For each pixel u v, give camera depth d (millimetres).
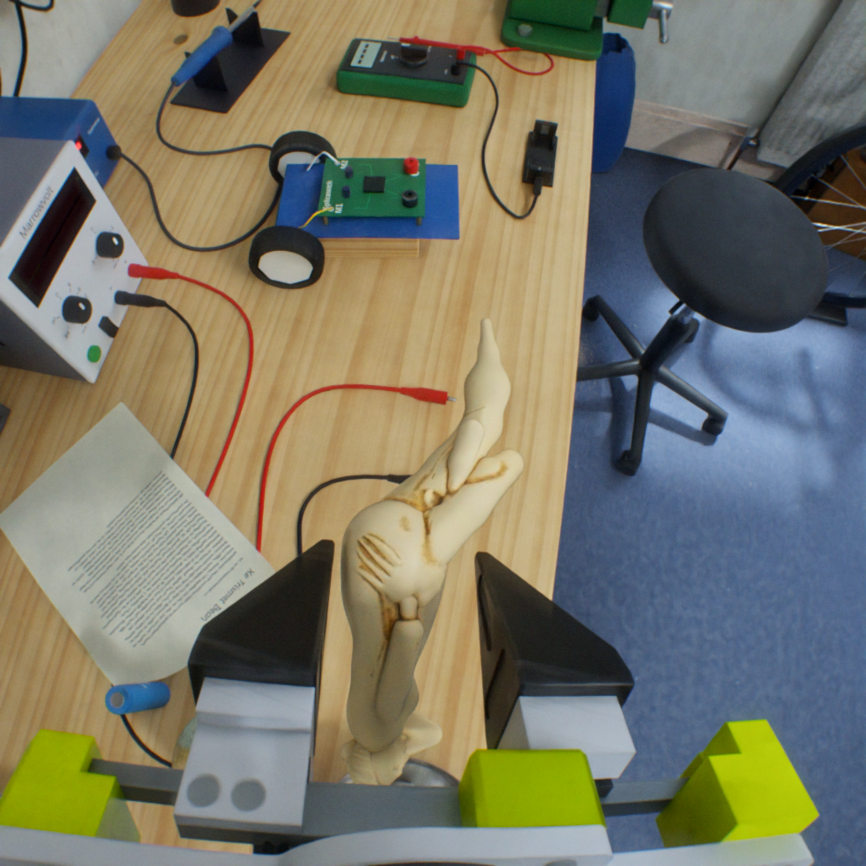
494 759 96
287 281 493
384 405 468
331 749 373
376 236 472
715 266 833
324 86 613
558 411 471
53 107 483
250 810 90
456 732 380
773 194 899
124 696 321
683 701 1117
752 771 104
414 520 158
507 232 538
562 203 554
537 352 490
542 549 429
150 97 607
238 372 475
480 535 432
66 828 89
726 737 113
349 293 507
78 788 95
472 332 495
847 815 1027
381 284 511
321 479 444
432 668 396
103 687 380
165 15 672
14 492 430
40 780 95
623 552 1232
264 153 571
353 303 503
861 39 1143
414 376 478
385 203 467
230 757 98
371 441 456
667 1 616
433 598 157
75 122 475
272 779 95
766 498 1285
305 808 95
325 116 594
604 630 1170
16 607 397
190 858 84
